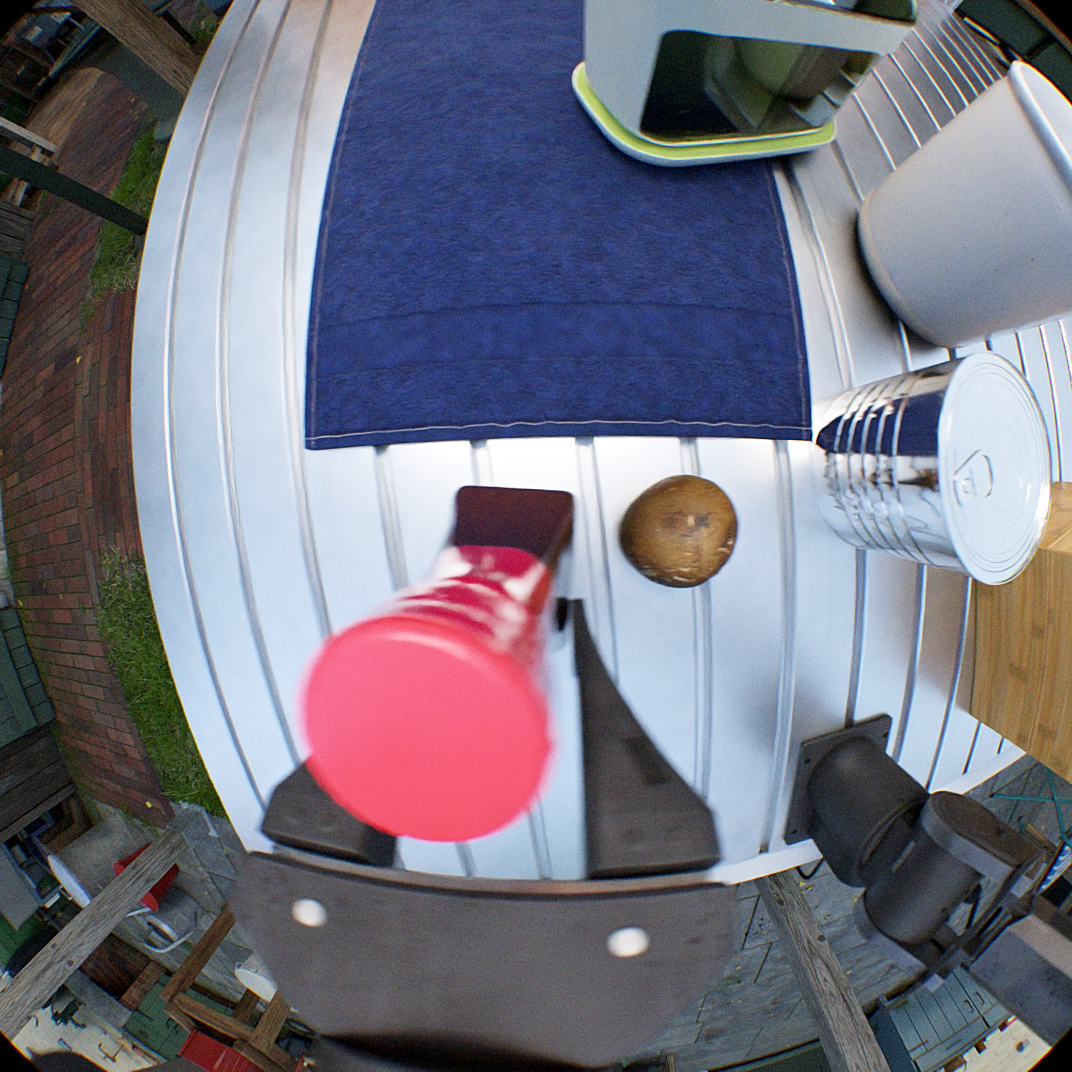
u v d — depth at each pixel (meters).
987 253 0.112
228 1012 1.381
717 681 0.252
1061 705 0.140
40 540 1.120
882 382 0.183
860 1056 0.259
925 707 0.247
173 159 0.225
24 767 0.998
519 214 0.222
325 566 0.257
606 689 0.121
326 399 0.241
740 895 1.112
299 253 0.234
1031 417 0.121
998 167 0.074
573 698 0.258
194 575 0.264
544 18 0.195
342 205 0.225
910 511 0.151
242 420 0.249
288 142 0.223
